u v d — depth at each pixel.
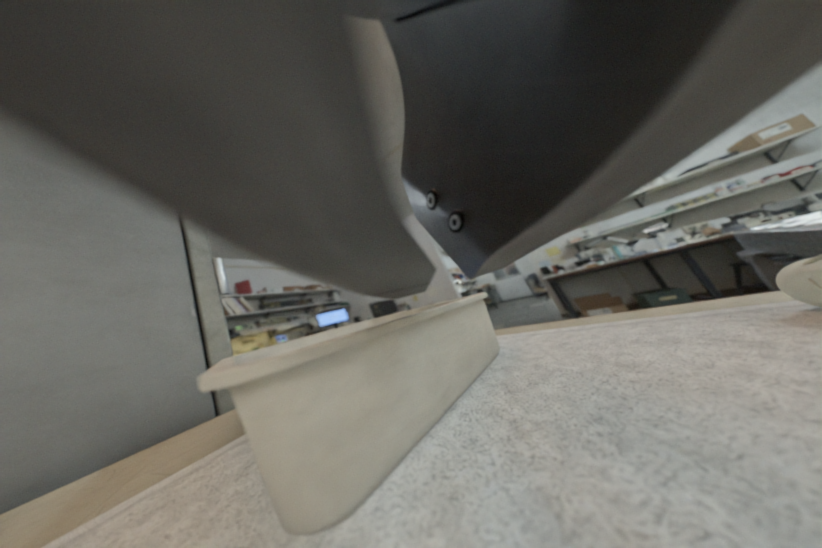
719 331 0.084
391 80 1.156
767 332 0.074
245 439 0.096
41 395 0.118
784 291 0.085
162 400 0.150
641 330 0.105
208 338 0.186
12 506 0.101
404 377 0.063
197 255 0.207
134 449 0.133
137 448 0.134
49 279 0.137
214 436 0.114
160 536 0.052
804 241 0.736
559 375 0.082
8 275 0.127
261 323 2.547
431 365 0.073
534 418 0.061
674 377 0.063
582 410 0.059
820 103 1.554
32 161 0.153
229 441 0.103
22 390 0.115
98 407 0.130
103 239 0.163
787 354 0.060
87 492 0.088
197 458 0.093
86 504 0.079
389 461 0.051
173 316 0.174
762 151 1.646
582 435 0.050
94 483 0.095
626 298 2.192
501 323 3.133
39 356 0.123
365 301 3.529
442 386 0.074
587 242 2.347
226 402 0.177
